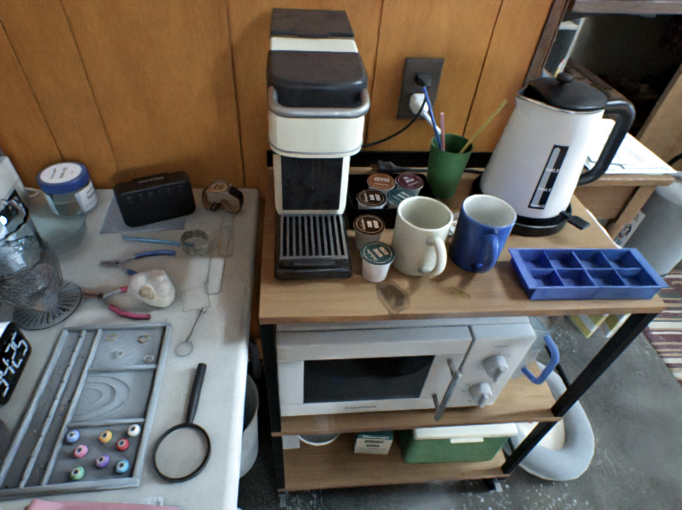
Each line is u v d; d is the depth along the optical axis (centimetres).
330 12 62.3
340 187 64.7
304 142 48.2
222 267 72.4
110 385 55.2
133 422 51.5
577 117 61.4
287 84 43.9
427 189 76.1
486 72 77.9
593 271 65.2
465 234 62.5
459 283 64.4
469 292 63.2
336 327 70.4
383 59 74.9
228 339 62.0
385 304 60.6
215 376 57.6
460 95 80.6
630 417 136.9
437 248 57.5
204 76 74.5
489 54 75.7
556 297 62.5
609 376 147.5
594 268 64.9
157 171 86.8
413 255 61.6
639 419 136.6
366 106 43.9
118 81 73.9
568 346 155.8
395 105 81.0
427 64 75.5
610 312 63.3
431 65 75.7
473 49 74.9
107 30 68.3
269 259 65.9
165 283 62.7
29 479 47.0
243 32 70.1
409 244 60.7
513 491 118.8
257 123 81.4
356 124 48.0
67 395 54.0
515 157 68.4
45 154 82.3
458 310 60.6
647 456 128.2
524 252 67.1
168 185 75.9
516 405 89.7
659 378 148.1
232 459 50.2
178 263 72.5
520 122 66.1
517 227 72.5
